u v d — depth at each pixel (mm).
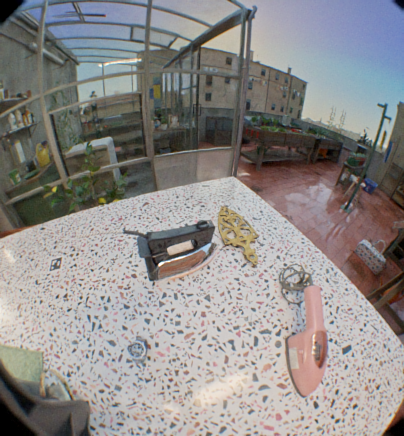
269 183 2585
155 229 463
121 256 376
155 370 185
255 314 282
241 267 376
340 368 156
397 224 1877
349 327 223
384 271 1136
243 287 333
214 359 211
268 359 206
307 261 387
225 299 310
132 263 364
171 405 135
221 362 207
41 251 336
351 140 3709
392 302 748
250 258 380
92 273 323
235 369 195
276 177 2808
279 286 332
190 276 351
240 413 126
